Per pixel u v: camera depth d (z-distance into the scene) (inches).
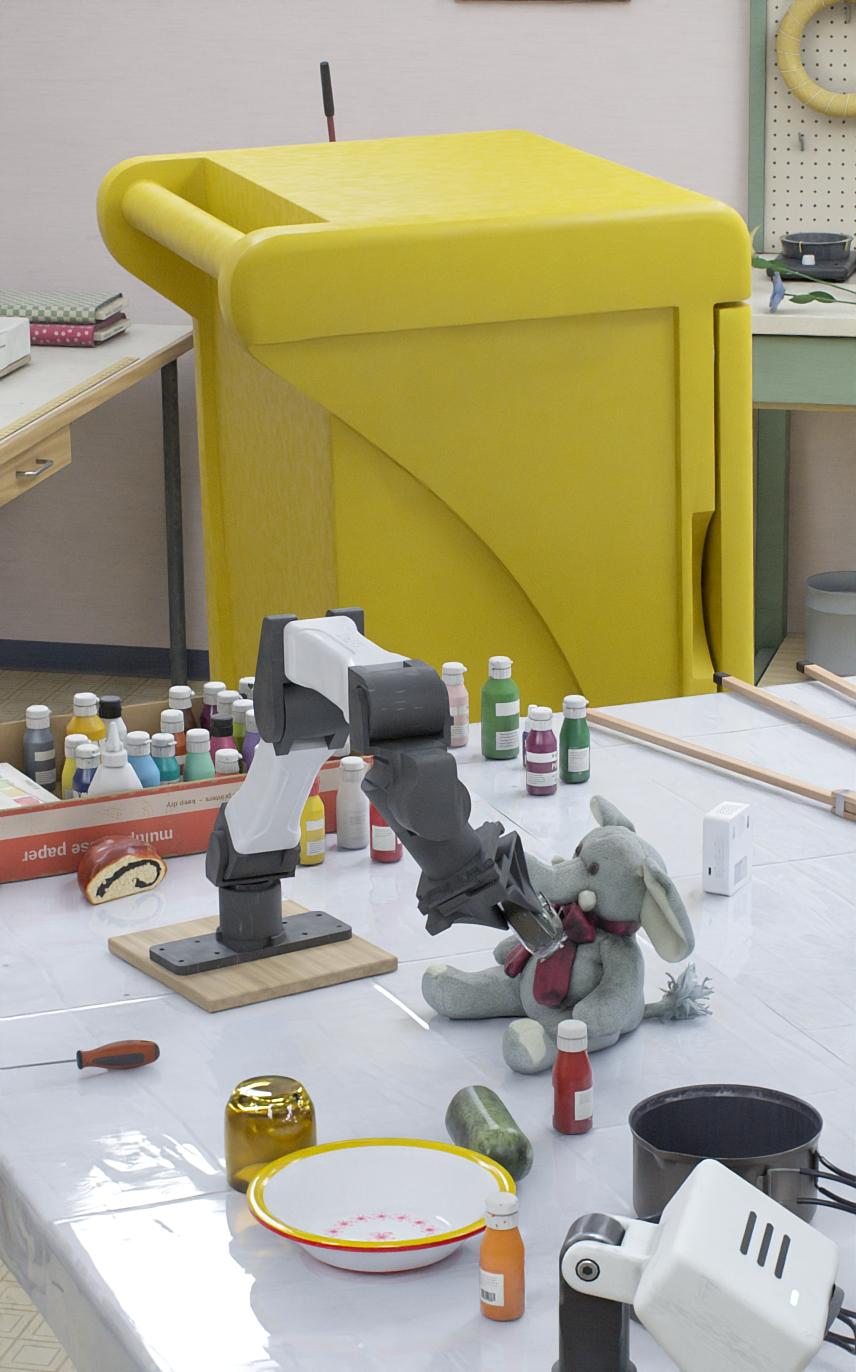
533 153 203.42
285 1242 117.94
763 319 245.04
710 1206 55.73
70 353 268.76
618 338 185.89
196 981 139.52
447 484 185.22
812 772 166.47
